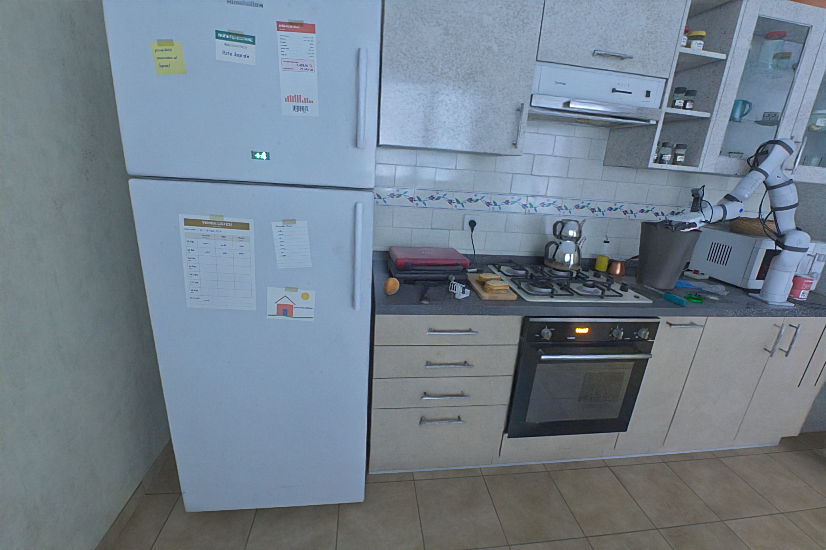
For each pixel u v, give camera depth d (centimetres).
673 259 167.7
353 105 101.9
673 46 144.4
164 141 98.0
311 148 103.8
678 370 165.6
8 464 88.3
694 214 152.6
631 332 149.8
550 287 149.3
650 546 141.7
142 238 104.9
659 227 156.7
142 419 146.0
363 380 130.0
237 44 93.4
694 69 164.8
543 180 188.2
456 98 139.4
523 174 185.9
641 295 160.0
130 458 138.3
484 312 137.3
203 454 130.4
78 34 107.0
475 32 133.2
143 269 107.7
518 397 151.9
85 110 111.3
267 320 118.0
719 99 154.0
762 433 188.2
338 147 104.8
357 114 102.8
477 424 158.7
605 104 147.1
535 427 158.4
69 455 108.1
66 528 106.8
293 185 112.4
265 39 94.0
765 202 211.3
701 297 165.8
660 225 156.5
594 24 137.9
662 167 160.0
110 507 126.8
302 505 144.2
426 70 134.9
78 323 111.2
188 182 102.4
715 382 171.4
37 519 96.7
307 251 112.7
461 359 147.1
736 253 185.6
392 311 131.9
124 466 134.7
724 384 172.8
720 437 184.2
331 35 95.8
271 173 104.4
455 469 173.0
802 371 178.1
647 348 153.6
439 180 180.8
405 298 138.1
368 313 122.3
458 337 143.7
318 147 104.0
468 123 142.9
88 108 112.6
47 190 98.6
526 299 145.0
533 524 148.2
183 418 124.8
